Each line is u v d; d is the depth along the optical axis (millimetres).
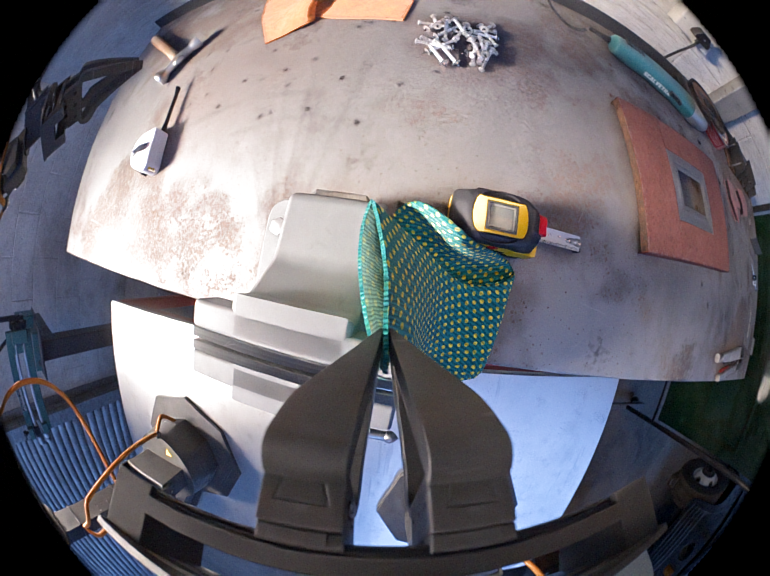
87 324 918
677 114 237
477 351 265
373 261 160
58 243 624
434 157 275
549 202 269
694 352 256
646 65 196
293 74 280
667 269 259
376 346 107
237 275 292
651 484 1076
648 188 234
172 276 299
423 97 273
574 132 262
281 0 271
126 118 302
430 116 273
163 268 299
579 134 262
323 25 275
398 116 275
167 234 298
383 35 271
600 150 261
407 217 240
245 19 281
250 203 288
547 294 273
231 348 164
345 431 60
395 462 352
